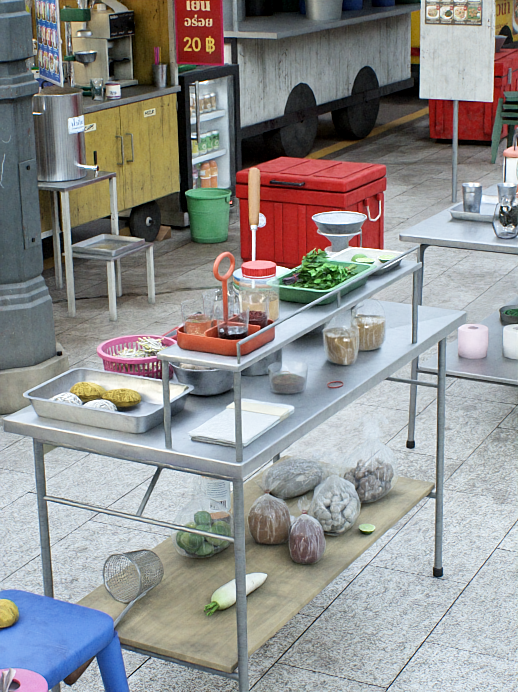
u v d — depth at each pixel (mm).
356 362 3447
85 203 7196
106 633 2888
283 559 3550
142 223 7818
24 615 2945
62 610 2962
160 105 7667
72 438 3048
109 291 6472
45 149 6480
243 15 10059
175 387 3176
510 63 10550
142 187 7621
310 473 3930
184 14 7638
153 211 7897
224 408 3161
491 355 4955
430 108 10666
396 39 11301
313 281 3306
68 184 6467
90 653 2847
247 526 3739
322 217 3905
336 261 3390
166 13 7691
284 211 6977
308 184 6860
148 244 6666
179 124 8001
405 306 3896
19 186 5225
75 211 7132
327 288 3193
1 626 2885
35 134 6476
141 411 3151
